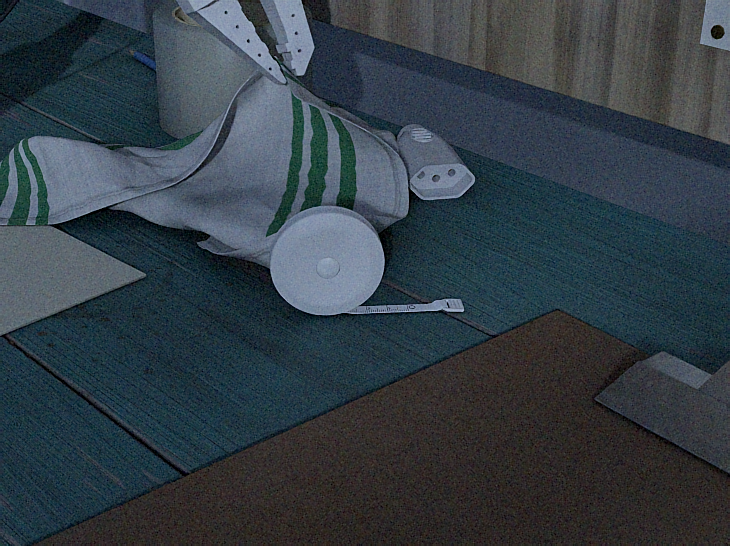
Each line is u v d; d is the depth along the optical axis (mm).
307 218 543
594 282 603
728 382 488
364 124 780
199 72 748
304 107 686
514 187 715
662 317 571
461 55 765
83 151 664
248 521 424
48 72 907
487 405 494
